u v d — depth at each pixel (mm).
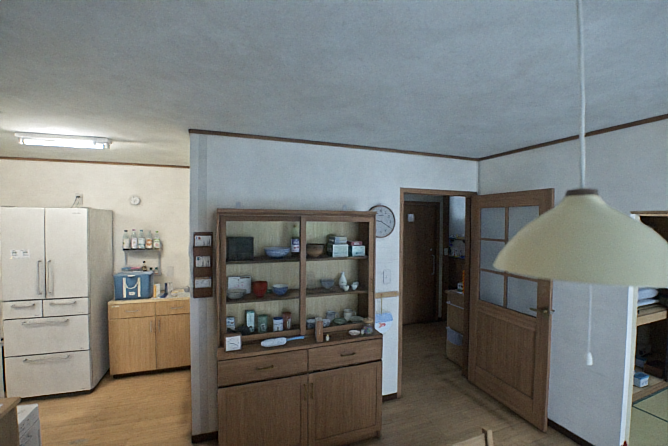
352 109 1929
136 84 1556
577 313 2398
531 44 1176
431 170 3167
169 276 3924
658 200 1918
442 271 5479
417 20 1052
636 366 3610
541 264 609
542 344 2536
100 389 3101
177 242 3954
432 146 2864
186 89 1627
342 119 2123
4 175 3293
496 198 3023
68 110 1908
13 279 2760
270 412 2136
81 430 2465
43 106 1828
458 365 3756
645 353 3898
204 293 2371
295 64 1368
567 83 1502
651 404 2822
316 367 2248
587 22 1026
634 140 2040
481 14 1011
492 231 3091
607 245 556
